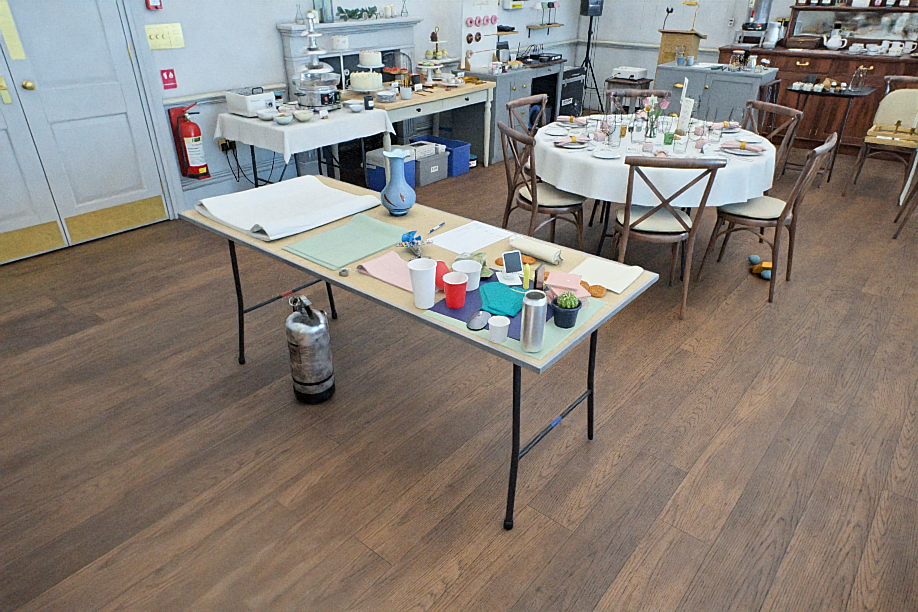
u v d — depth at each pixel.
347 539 2.096
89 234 4.288
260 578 1.965
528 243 2.281
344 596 1.910
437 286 2.057
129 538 2.102
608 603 1.896
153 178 4.503
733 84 5.504
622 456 2.460
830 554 2.069
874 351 3.154
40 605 1.892
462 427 2.605
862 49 6.143
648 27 7.655
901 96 5.082
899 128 5.090
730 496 2.283
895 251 4.254
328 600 1.898
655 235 3.286
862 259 4.138
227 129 4.448
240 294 2.847
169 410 2.696
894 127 5.108
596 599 1.908
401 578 1.965
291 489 2.293
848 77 6.142
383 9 5.625
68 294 3.628
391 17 5.582
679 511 2.217
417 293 1.902
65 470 2.381
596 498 2.265
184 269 3.937
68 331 3.268
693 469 2.401
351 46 5.340
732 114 5.598
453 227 2.539
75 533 2.122
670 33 6.389
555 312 1.820
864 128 6.216
